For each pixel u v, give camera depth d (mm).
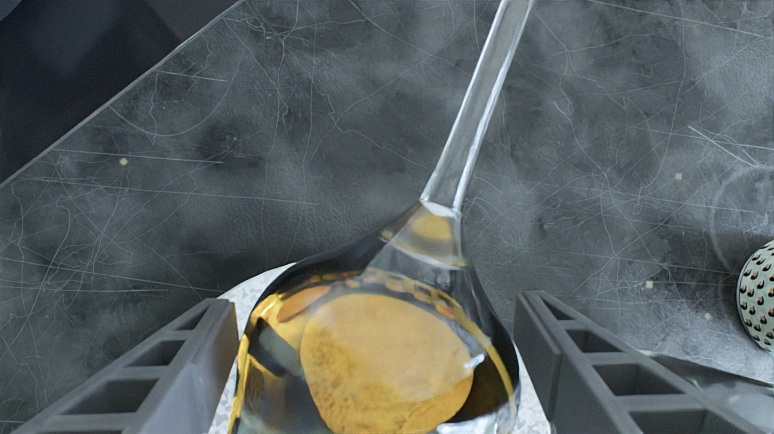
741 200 317
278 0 295
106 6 284
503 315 297
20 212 273
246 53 291
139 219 279
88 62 282
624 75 314
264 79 291
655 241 310
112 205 278
